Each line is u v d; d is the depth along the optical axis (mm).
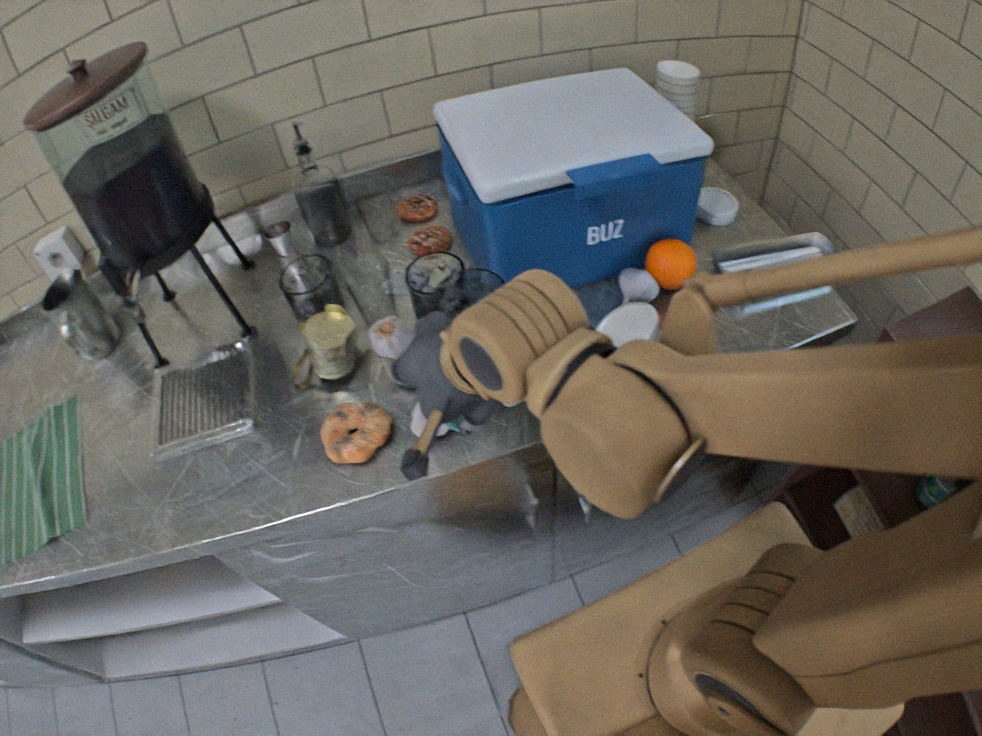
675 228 819
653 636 524
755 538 577
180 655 1238
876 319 1126
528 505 906
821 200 1195
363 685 1304
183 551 648
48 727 1125
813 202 1227
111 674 1183
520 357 353
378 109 935
